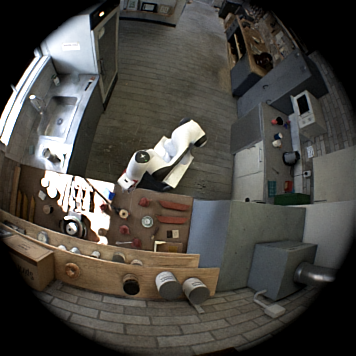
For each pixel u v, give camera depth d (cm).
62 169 126.5
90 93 143.2
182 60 289.9
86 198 126.2
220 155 273.6
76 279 61.9
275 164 189.7
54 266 59.5
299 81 144.8
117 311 52.7
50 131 141.6
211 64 308.4
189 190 250.3
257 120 209.4
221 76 308.2
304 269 63.6
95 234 127.3
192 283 71.3
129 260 98.4
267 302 65.3
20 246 45.9
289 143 205.6
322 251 85.8
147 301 68.2
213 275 81.1
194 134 95.0
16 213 103.0
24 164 116.2
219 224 102.7
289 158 185.4
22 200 109.3
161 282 64.9
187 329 47.0
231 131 279.9
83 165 187.0
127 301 64.0
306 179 175.9
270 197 179.0
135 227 137.9
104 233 122.2
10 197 97.9
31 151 115.8
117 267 69.5
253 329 42.5
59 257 61.6
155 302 68.6
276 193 180.7
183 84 278.9
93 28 86.2
